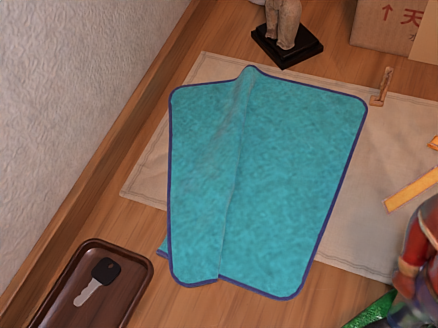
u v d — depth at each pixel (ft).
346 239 1.519
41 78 1.282
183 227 1.552
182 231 1.544
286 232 1.538
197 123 1.805
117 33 1.560
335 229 1.540
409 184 1.592
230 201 1.615
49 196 1.464
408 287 0.972
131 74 1.716
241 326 1.406
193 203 1.590
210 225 1.521
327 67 1.913
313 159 1.677
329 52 1.955
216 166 1.644
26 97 1.250
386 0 1.745
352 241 1.514
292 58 1.908
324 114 1.777
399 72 1.867
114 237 1.593
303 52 1.920
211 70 1.955
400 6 1.742
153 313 1.447
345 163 1.658
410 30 1.802
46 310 1.446
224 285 1.475
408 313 1.070
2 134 1.208
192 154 1.730
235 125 1.702
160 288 1.487
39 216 1.447
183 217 1.573
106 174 1.666
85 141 1.561
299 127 1.755
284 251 1.506
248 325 1.406
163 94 1.911
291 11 1.757
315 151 1.694
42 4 1.213
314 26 2.041
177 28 1.912
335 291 1.438
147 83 1.770
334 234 1.531
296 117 1.781
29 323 1.413
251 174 1.664
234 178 1.618
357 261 1.478
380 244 1.501
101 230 1.611
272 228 1.550
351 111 1.774
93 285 1.490
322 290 1.442
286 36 1.854
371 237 1.516
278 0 1.757
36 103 1.291
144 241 1.576
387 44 1.887
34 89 1.269
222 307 1.440
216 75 1.938
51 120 1.369
